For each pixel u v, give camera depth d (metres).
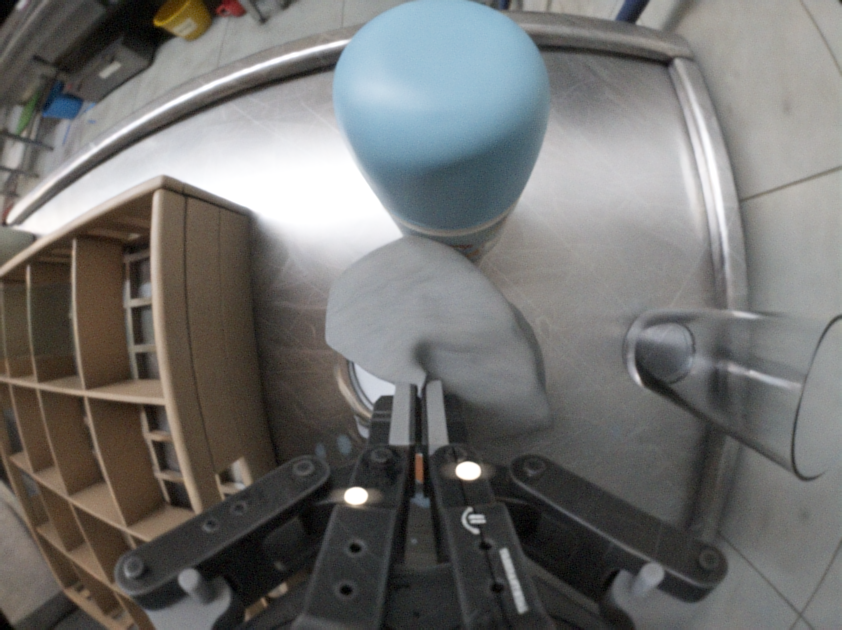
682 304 0.221
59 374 0.217
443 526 0.062
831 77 0.067
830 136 0.089
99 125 1.183
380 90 0.065
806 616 0.069
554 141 0.222
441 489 0.073
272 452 0.249
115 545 0.231
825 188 0.107
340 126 0.077
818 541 0.093
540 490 0.071
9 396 0.237
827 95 0.078
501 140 0.069
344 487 0.078
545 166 0.224
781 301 0.168
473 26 0.062
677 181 0.215
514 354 0.133
